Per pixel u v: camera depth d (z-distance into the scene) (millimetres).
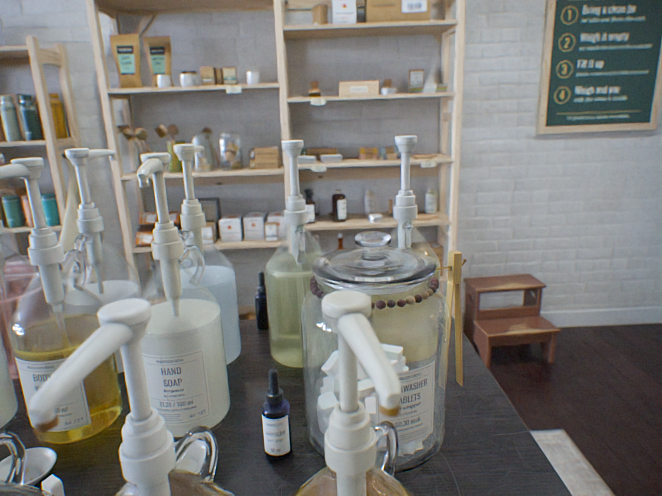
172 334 665
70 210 2453
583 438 2031
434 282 642
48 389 279
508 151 2740
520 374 2528
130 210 2780
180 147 827
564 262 2931
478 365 904
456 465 654
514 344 2846
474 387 834
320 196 2784
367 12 2272
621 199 2835
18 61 2538
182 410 698
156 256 681
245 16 2515
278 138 2689
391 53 2582
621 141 2741
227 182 2739
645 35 2573
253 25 2528
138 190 2693
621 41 2578
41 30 2510
